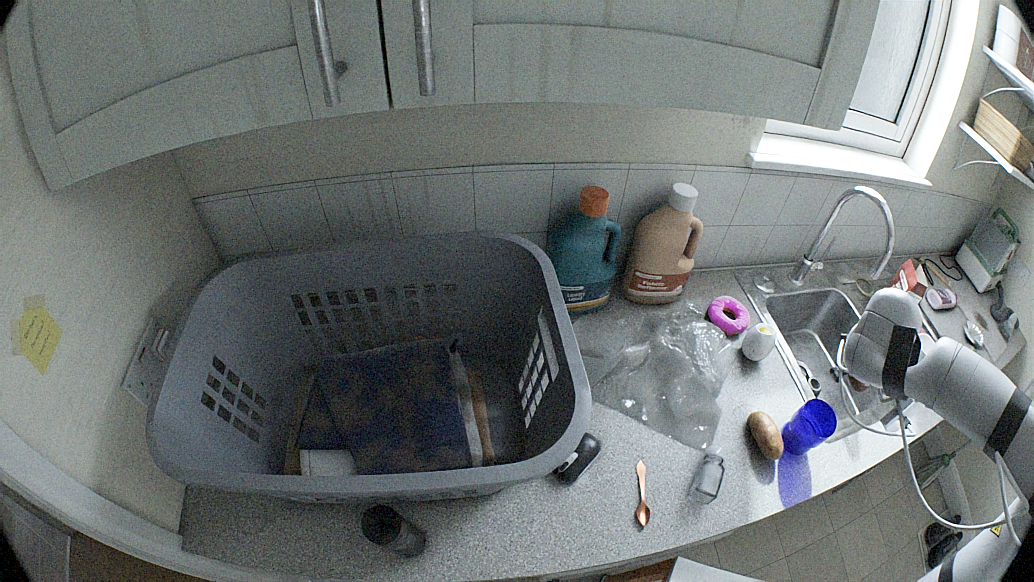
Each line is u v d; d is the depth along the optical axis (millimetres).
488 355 767
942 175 814
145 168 504
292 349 695
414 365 627
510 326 697
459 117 646
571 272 762
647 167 749
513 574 499
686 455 635
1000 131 501
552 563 512
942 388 210
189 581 950
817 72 309
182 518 482
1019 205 753
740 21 283
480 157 706
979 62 488
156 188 542
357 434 582
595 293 819
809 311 988
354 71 285
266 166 649
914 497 1156
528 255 603
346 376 635
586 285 793
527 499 586
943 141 716
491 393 721
